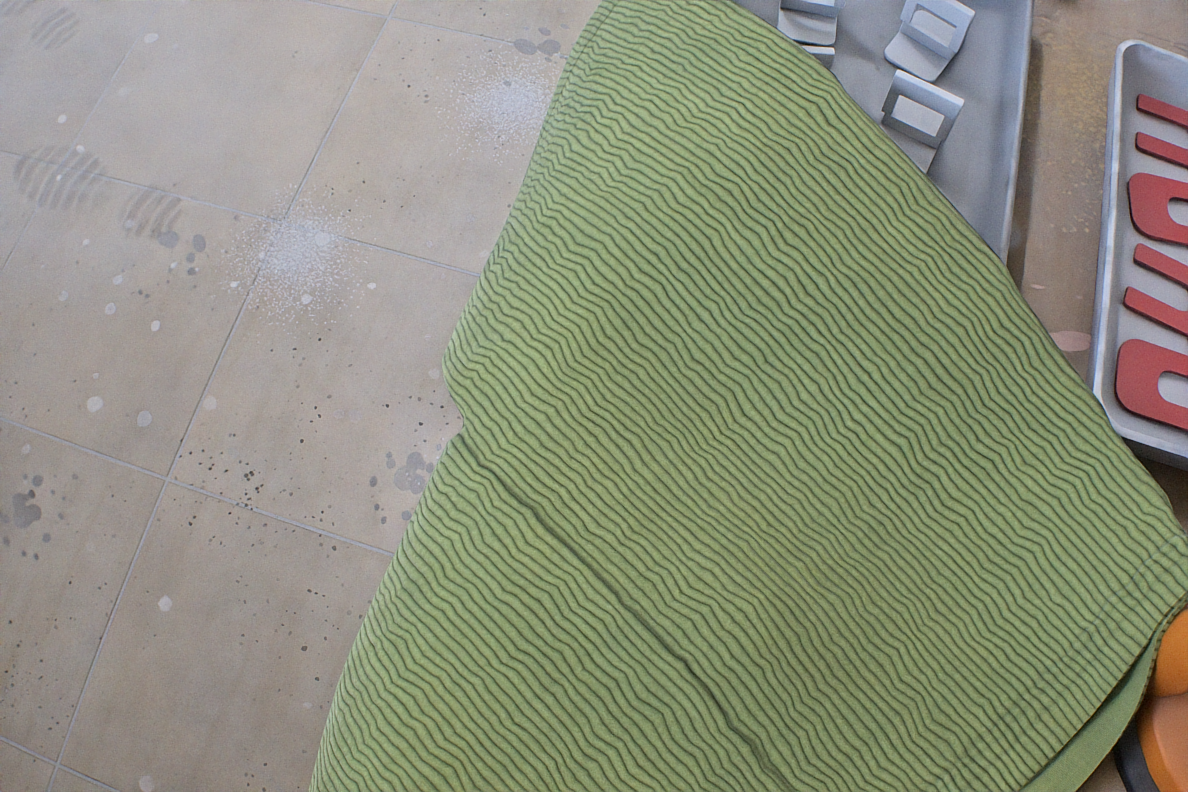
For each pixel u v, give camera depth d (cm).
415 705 30.2
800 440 33.7
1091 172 38.6
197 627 111.1
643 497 32.4
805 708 30.5
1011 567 32.4
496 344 35.1
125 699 107.9
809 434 33.7
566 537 31.4
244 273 126.7
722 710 30.2
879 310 33.4
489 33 140.5
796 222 33.6
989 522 33.0
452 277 126.8
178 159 132.8
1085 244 37.4
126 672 109.0
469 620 30.9
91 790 104.1
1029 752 30.2
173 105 136.0
